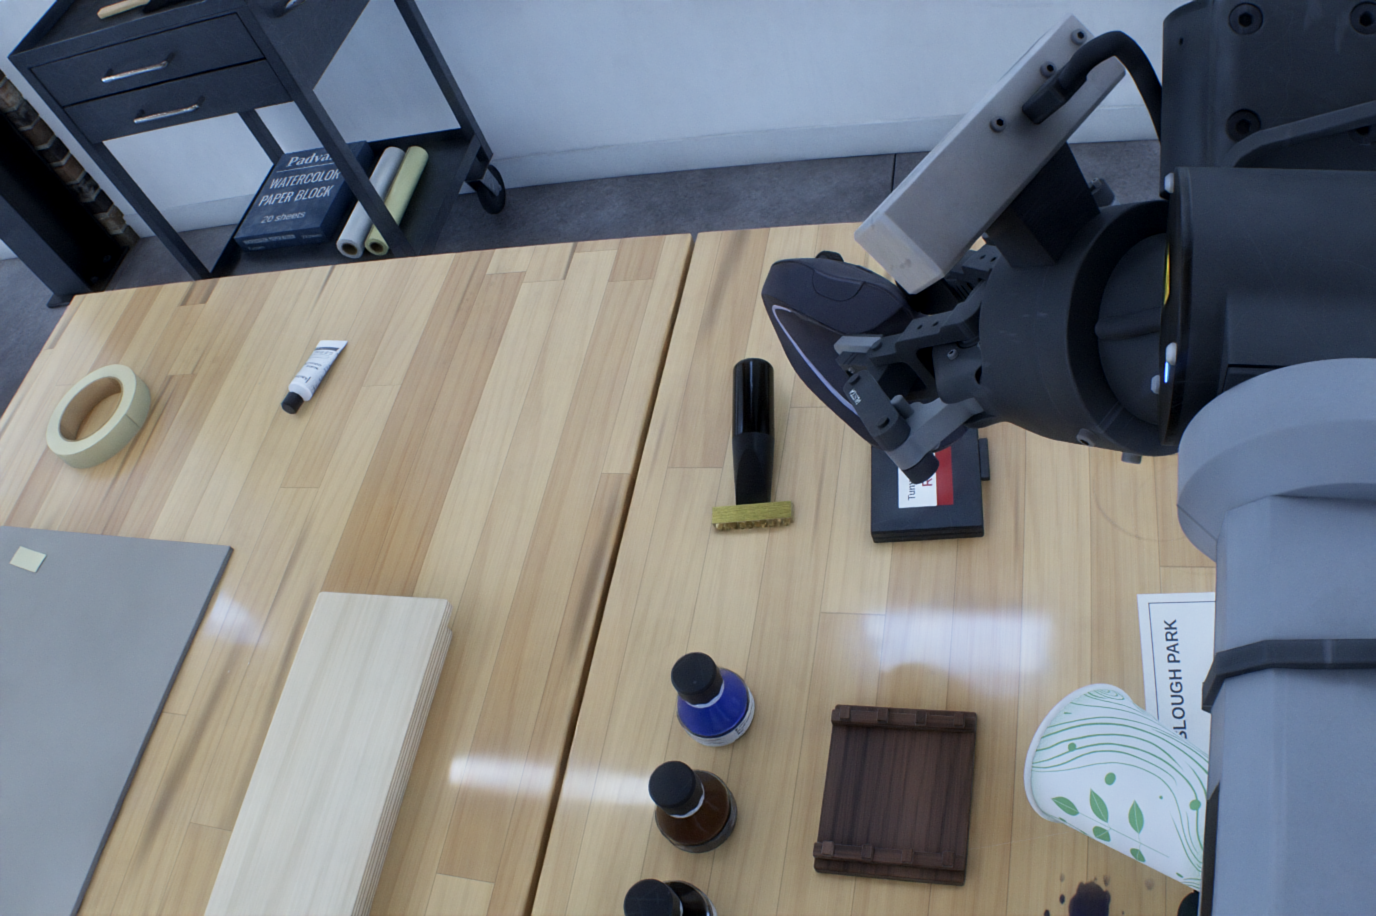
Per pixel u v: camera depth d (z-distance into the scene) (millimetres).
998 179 279
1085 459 680
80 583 867
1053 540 655
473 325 912
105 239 3009
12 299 3107
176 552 854
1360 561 149
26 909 697
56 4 1914
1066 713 524
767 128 2355
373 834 631
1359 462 150
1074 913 531
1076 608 626
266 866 637
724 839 601
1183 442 181
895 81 2181
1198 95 243
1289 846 130
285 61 1753
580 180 2581
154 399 988
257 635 787
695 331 836
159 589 835
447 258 975
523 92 2385
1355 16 206
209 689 771
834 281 442
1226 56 218
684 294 863
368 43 2328
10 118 2636
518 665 711
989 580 652
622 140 2461
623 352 845
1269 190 176
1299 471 155
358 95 2468
